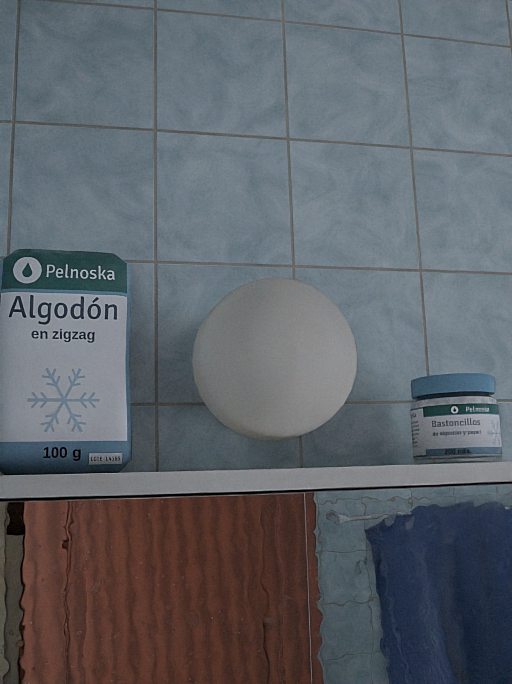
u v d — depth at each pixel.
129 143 0.814
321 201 0.849
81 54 0.821
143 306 0.785
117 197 0.800
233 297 0.662
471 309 0.865
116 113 0.817
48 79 0.808
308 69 0.876
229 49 0.860
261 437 0.674
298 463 0.790
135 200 0.804
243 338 0.631
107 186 0.800
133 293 0.785
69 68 0.815
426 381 0.735
